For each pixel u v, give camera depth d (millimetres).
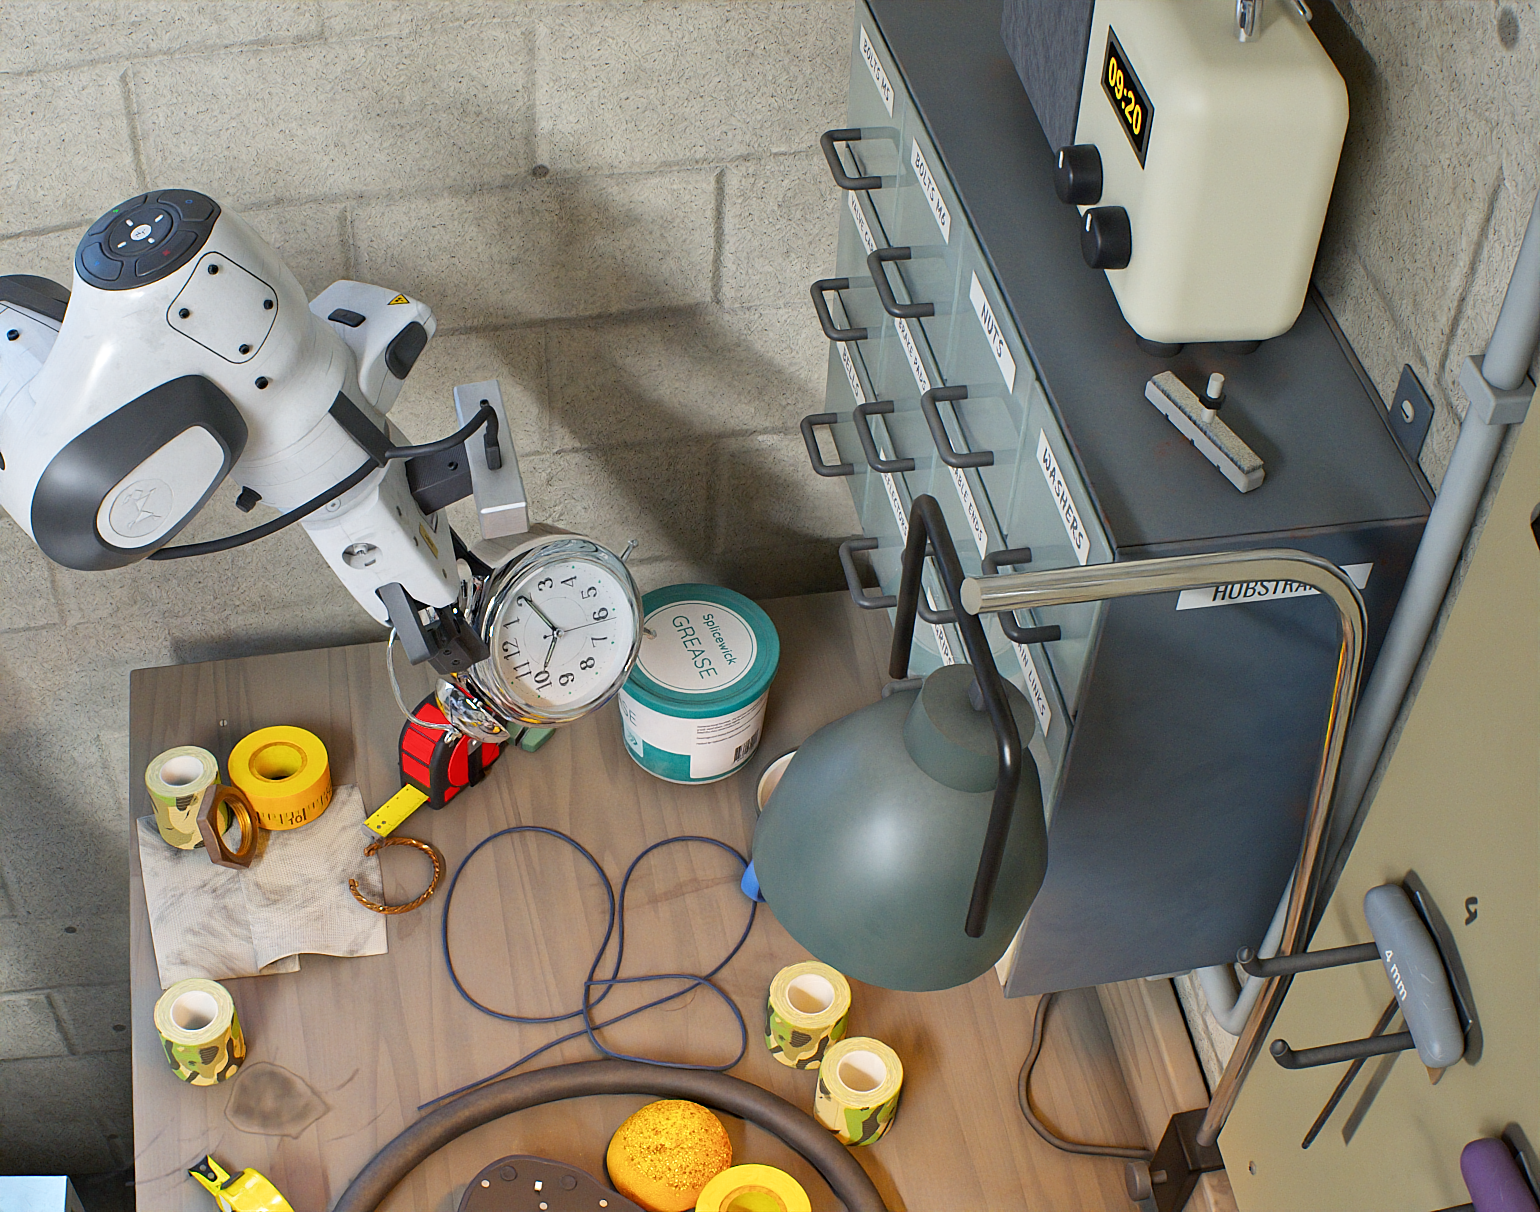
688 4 1274
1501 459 791
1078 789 949
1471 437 774
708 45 1299
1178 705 912
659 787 1471
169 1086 1316
